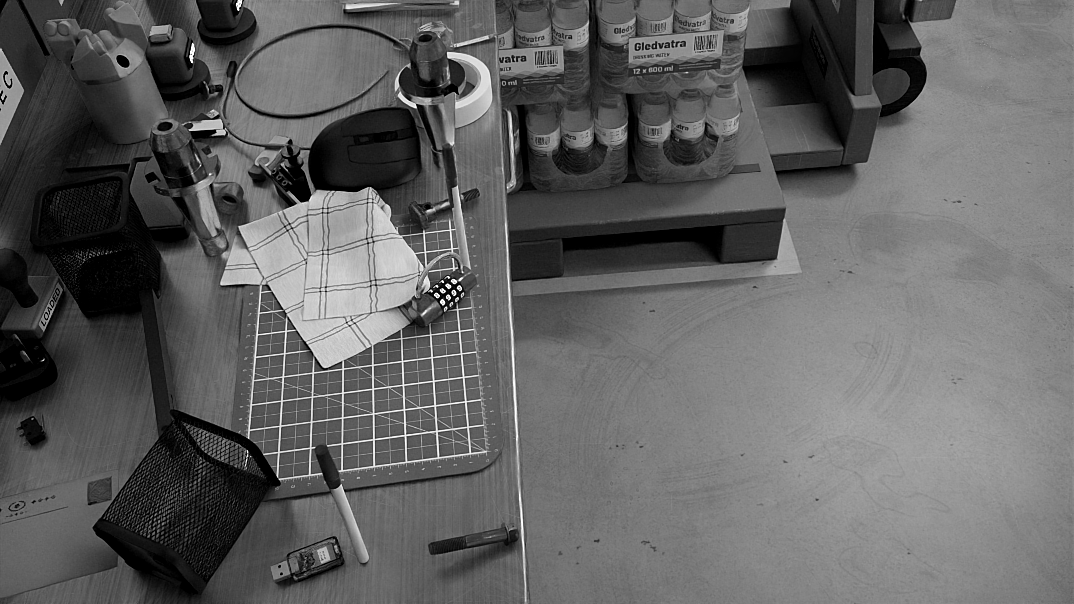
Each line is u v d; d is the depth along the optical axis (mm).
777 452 1789
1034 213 2135
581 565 1669
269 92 1134
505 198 1001
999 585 1610
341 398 847
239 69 1159
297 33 1206
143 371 881
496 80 1126
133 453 826
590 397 1888
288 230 969
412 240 965
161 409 818
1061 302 1975
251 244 968
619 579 1649
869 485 1737
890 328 1956
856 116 2112
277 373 868
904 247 2092
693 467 1778
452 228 972
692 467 1778
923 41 2544
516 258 2039
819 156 2189
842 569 1640
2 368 862
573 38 1752
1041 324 1943
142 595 744
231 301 930
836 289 2028
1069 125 2307
